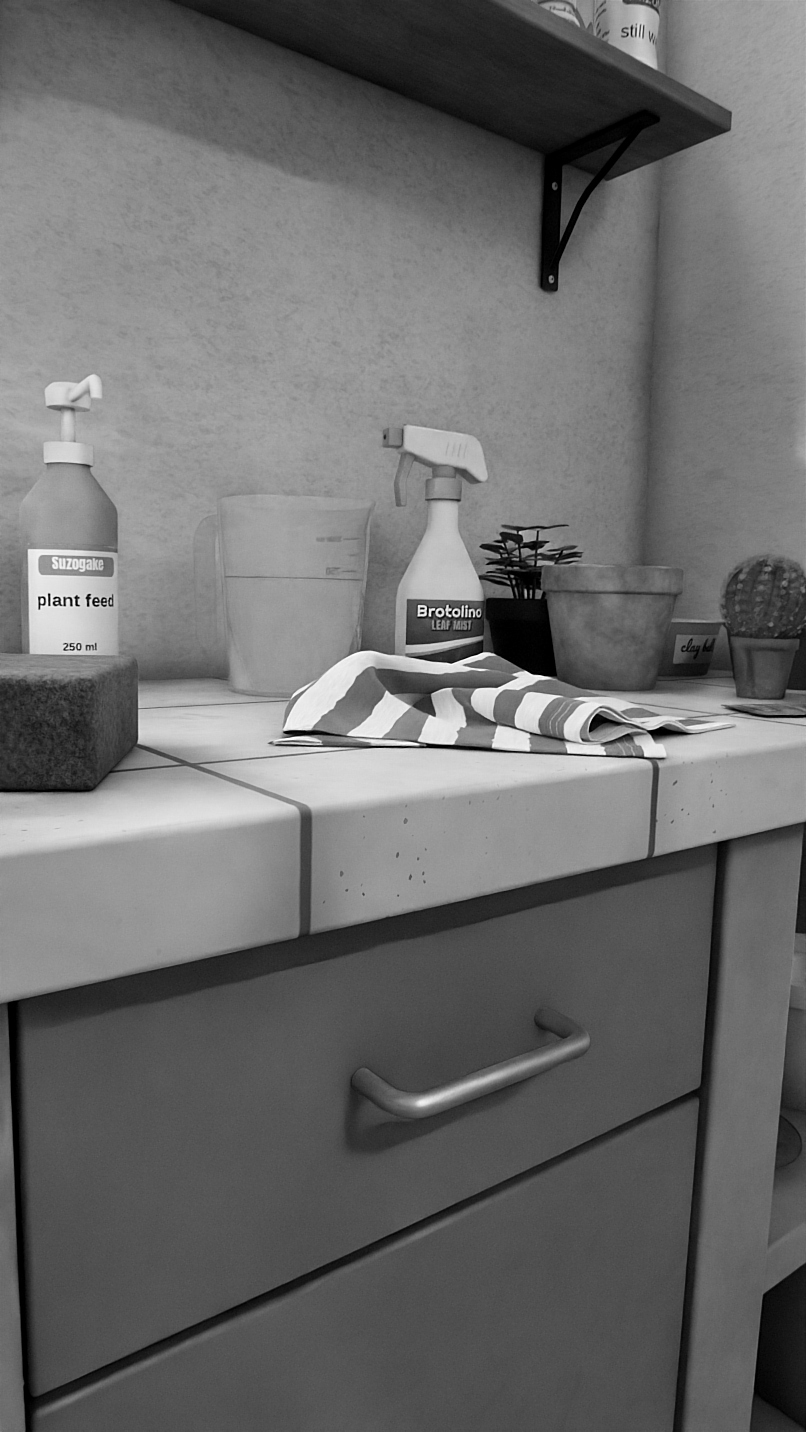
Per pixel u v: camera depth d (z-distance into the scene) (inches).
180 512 32.70
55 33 28.52
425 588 33.15
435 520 33.58
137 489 31.70
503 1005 18.06
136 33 29.97
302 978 15.20
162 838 12.38
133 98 30.16
